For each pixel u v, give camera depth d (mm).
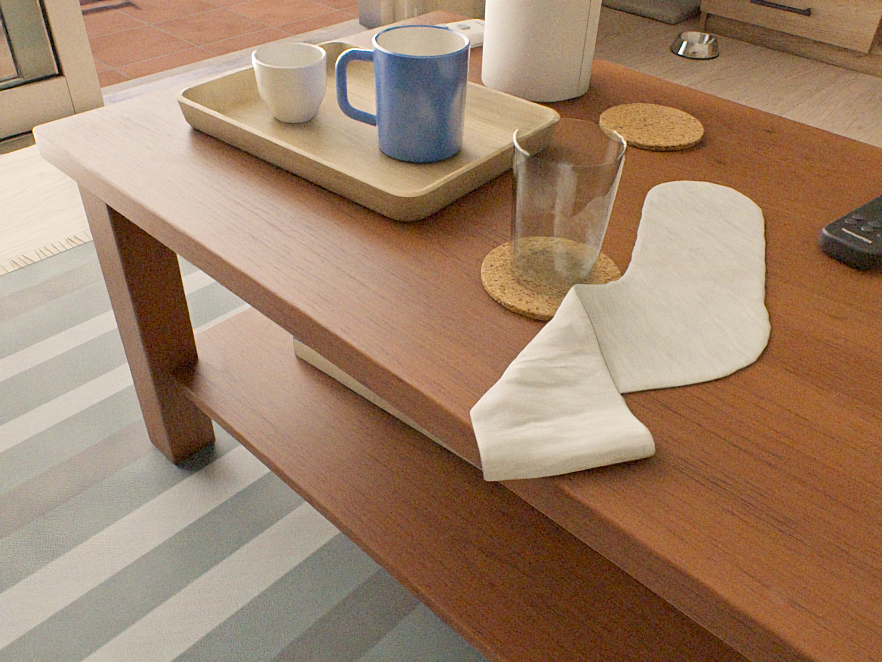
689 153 734
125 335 877
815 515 404
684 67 2135
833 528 398
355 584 845
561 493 416
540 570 702
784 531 395
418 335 510
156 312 842
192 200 639
